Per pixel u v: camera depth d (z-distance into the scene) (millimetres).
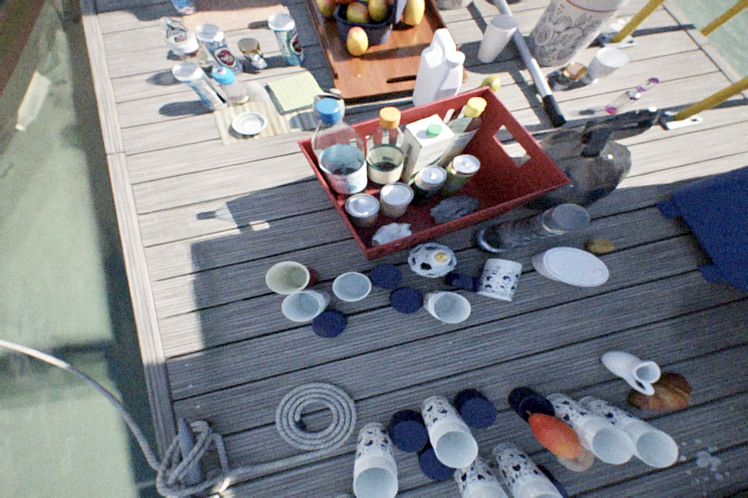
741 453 489
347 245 577
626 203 611
